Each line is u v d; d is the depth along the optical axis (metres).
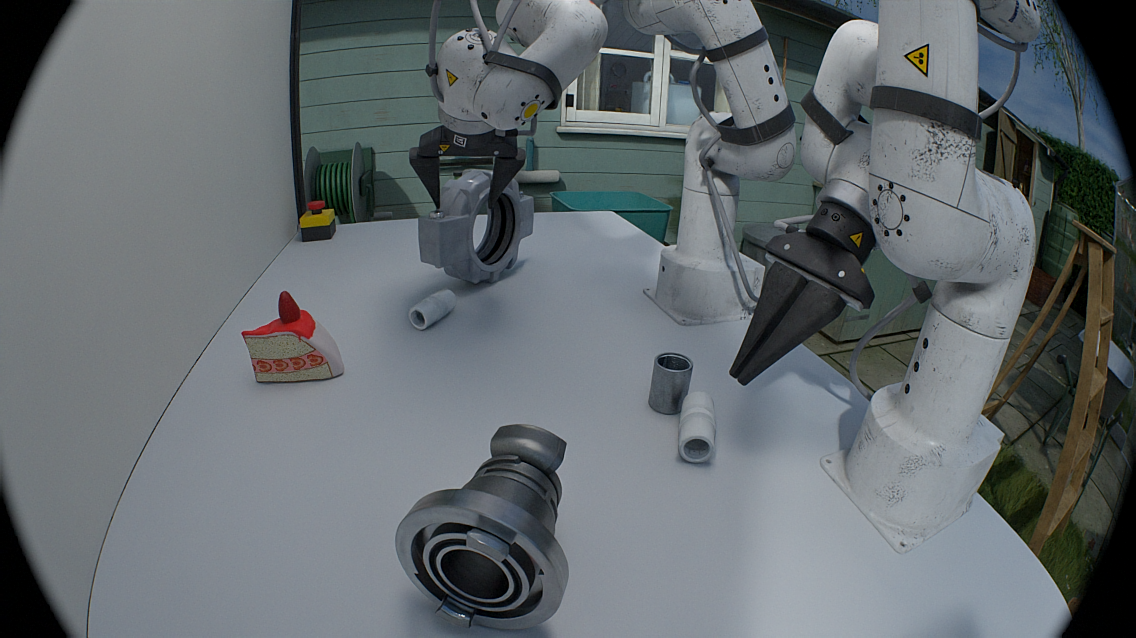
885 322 0.346
